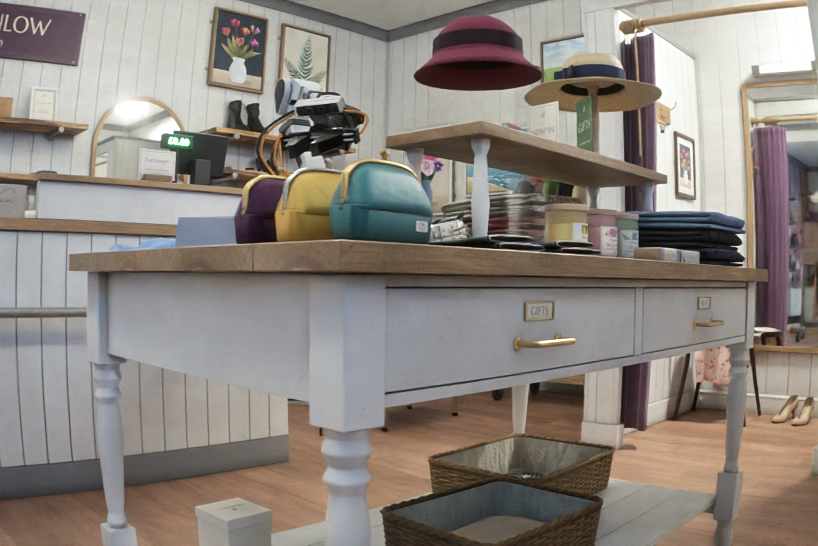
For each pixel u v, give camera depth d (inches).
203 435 102.85
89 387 89.62
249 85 196.42
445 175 217.70
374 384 31.20
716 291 60.73
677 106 155.91
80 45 158.19
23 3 145.34
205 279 39.00
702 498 68.81
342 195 31.02
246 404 108.55
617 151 124.51
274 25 203.11
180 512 84.46
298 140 50.85
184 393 100.65
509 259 36.25
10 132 146.92
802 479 96.95
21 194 85.53
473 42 55.96
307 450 122.13
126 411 93.70
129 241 94.20
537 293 40.30
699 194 164.29
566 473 66.82
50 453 84.78
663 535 59.55
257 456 109.78
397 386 32.49
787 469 103.55
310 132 52.55
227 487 97.22
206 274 38.93
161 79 177.24
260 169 195.49
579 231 53.45
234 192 105.20
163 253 38.55
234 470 106.53
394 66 234.72
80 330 88.80
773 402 151.10
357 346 30.49
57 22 152.55
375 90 233.25
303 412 157.42
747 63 155.46
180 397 100.15
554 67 191.56
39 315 81.02
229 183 194.25
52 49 152.46
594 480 71.72
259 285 35.41
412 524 48.55
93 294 48.85
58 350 86.33
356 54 226.87
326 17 216.16
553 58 191.73
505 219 72.19
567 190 170.91
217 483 98.83
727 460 68.39
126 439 93.53
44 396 84.62
